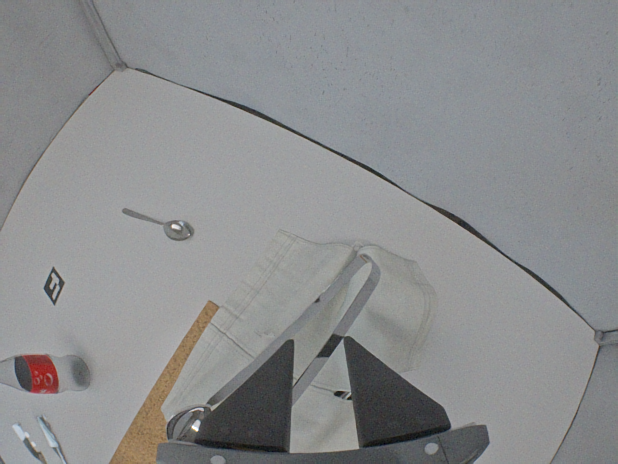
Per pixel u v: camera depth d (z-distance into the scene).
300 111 0.397
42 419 0.268
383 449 0.083
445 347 0.331
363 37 0.234
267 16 0.269
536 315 0.333
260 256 0.377
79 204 0.415
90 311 0.352
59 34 0.333
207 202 0.408
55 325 0.340
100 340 0.337
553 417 0.260
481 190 0.317
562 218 0.237
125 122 0.472
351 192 0.408
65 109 0.475
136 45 0.446
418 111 0.279
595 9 0.061
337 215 0.397
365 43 0.239
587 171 0.171
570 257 0.270
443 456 0.072
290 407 0.125
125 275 0.372
